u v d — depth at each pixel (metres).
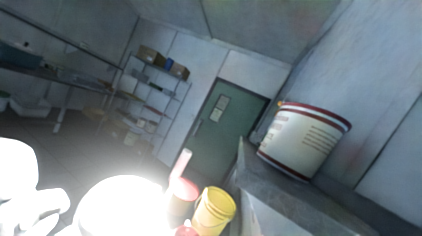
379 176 0.224
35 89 2.022
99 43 2.433
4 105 1.583
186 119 2.424
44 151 1.646
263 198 0.151
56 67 2.000
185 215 0.681
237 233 0.608
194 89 2.396
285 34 1.475
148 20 2.735
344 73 0.508
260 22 1.487
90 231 0.270
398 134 0.230
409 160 0.198
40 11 1.730
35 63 1.566
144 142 2.385
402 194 0.187
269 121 1.510
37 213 0.253
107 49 2.588
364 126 0.302
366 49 0.454
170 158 2.496
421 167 0.183
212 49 2.320
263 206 0.230
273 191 0.148
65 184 1.398
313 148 0.251
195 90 2.390
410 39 0.308
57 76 1.848
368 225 0.187
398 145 0.222
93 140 2.329
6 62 1.430
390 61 0.330
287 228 0.219
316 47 1.219
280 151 0.275
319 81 0.708
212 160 2.266
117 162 2.100
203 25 2.061
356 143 0.299
